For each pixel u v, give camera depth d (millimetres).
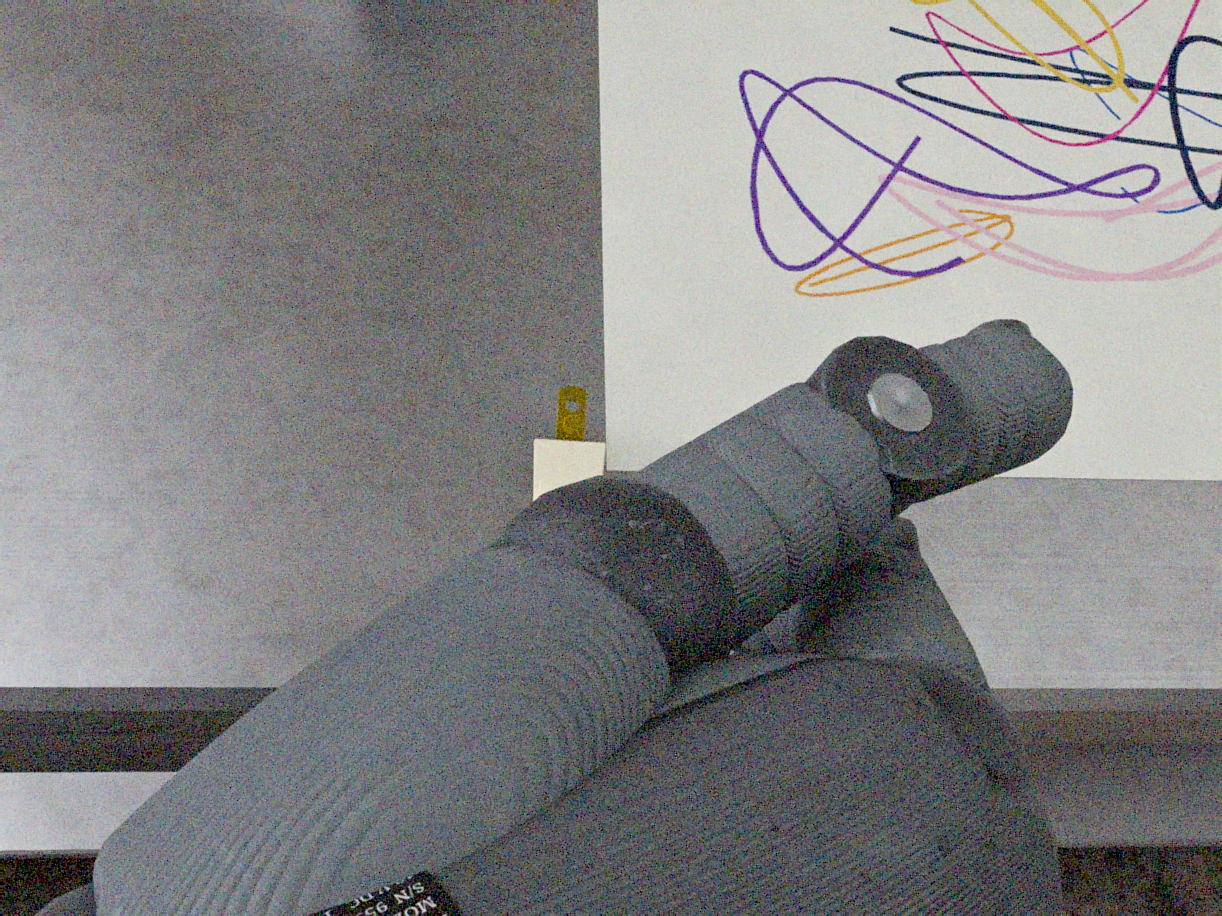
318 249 271
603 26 318
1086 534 248
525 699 68
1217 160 310
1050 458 257
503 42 312
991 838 70
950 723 76
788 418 97
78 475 236
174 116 289
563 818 63
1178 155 310
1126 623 238
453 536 236
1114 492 254
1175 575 245
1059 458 257
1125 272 287
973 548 244
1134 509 252
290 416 247
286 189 279
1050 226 293
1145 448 260
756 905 61
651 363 261
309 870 58
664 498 87
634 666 75
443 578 80
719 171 294
